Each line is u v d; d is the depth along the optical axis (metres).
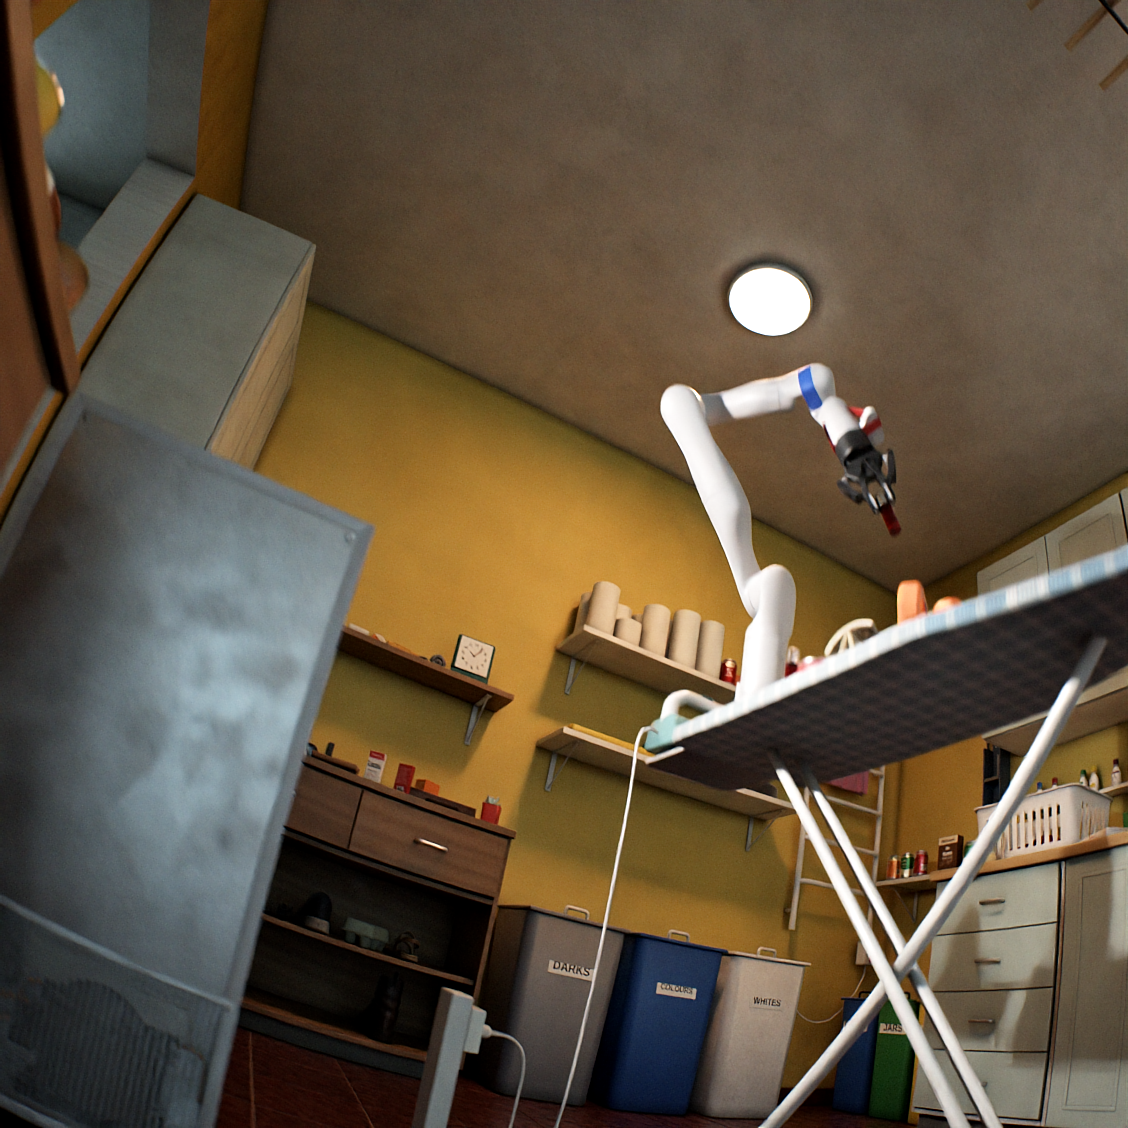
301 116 2.284
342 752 2.482
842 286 2.441
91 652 0.795
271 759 0.851
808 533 3.672
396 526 2.871
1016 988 1.858
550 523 3.168
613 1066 2.137
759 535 3.646
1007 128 1.782
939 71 1.720
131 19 1.970
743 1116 2.201
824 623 3.631
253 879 0.789
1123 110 1.582
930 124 1.862
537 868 2.620
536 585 3.037
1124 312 2.125
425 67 2.079
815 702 1.179
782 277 2.435
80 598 0.810
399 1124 1.298
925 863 2.933
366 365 3.062
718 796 2.886
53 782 0.720
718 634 3.022
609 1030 2.244
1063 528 2.667
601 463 3.391
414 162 2.392
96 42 2.045
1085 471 2.803
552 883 2.621
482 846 2.150
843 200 2.166
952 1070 1.923
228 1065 1.273
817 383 1.551
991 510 3.183
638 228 2.455
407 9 1.916
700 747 1.472
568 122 2.169
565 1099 1.222
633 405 3.202
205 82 1.788
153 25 1.605
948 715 1.127
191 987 0.706
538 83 2.072
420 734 2.625
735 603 3.433
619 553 3.260
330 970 2.170
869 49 1.737
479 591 2.923
